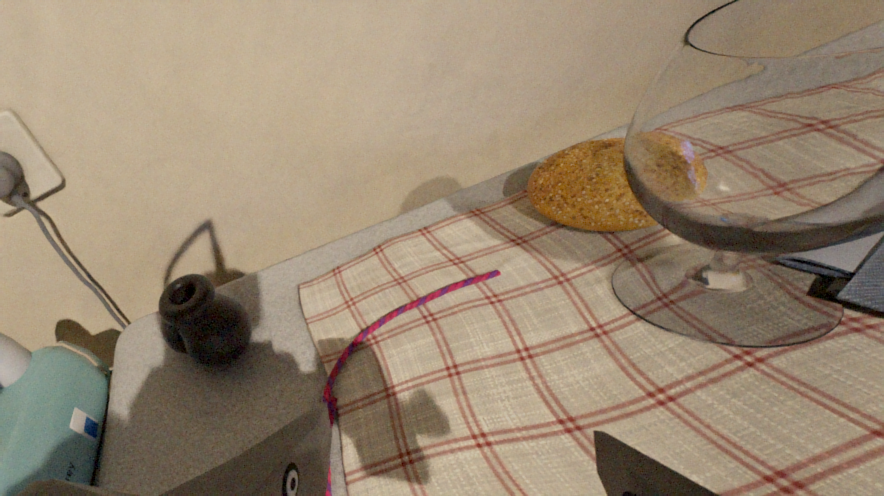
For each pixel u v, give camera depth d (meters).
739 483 0.144
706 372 0.169
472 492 0.177
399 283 0.275
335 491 0.203
